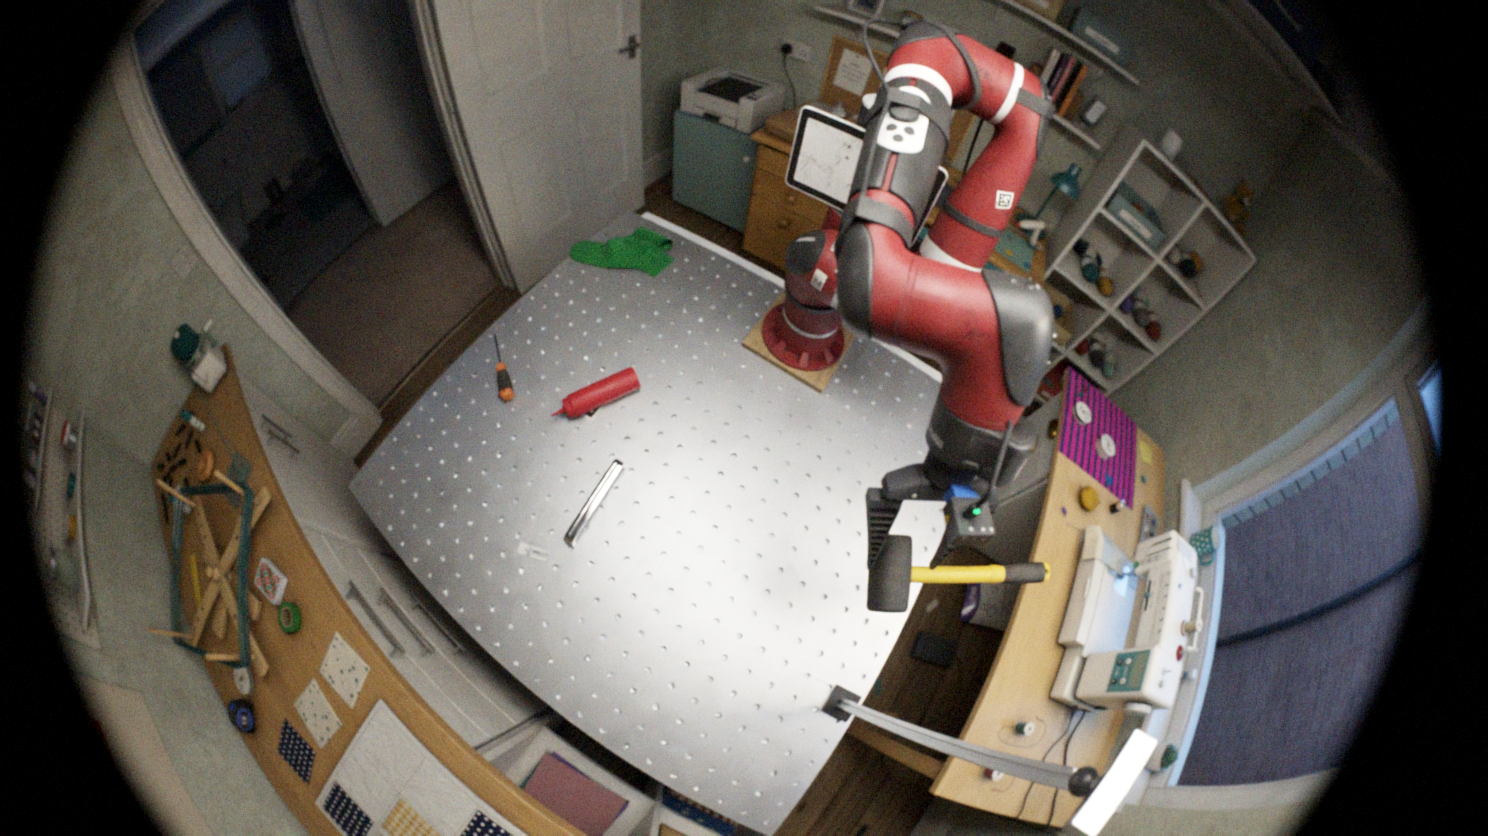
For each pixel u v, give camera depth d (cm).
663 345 103.7
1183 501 86.3
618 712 66.7
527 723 80.2
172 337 51.5
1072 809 52.4
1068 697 63.8
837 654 74.6
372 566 84.8
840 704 67.5
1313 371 40.3
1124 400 149.8
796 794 60.2
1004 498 127.1
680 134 195.7
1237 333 81.4
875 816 106.9
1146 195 112.8
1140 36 69.5
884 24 125.7
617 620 74.2
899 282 32.9
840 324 102.7
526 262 187.8
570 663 69.0
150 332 42.1
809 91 181.3
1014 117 41.3
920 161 35.8
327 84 122.2
